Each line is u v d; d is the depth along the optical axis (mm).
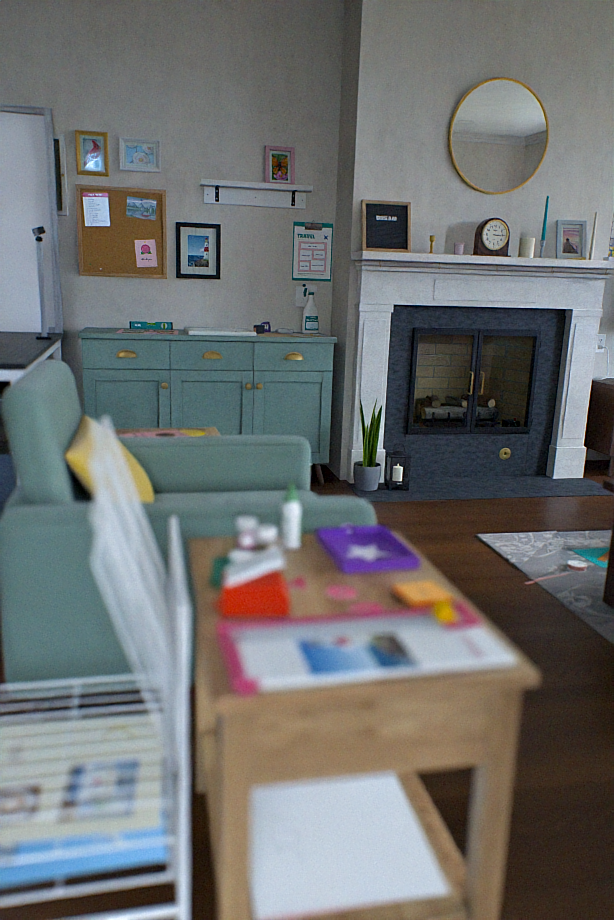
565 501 3877
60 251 3905
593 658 2227
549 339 4198
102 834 1189
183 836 1079
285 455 2298
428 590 1259
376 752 1020
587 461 4814
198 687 1519
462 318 4061
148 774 1233
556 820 1545
